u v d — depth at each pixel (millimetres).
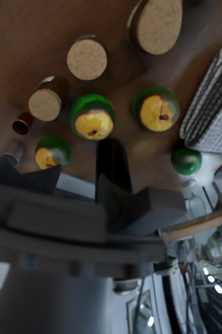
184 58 176
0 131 259
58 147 251
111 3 130
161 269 1823
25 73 180
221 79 166
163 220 59
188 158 284
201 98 208
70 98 227
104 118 193
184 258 2928
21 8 130
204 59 176
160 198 52
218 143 239
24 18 135
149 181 455
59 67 182
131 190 233
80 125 193
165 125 198
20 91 201
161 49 119
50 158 245
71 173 396
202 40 158
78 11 133
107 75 201
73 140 303
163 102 176
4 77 178
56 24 139
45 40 150
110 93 226
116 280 149
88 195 482
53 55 166
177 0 93
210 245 11962
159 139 315
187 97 232
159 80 209
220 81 168
